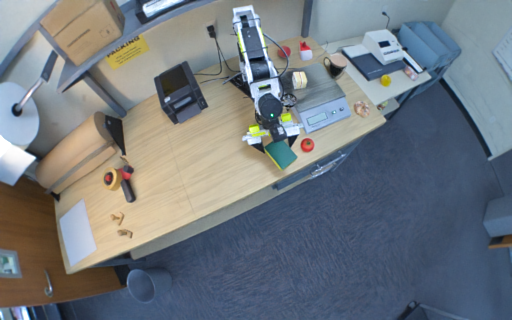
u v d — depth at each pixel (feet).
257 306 4.469
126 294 4.511
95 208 2.586
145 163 2.821
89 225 2.470
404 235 4.846
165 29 2.393
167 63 2.970
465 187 5.109
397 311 3.995
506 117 3.802
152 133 3.000
